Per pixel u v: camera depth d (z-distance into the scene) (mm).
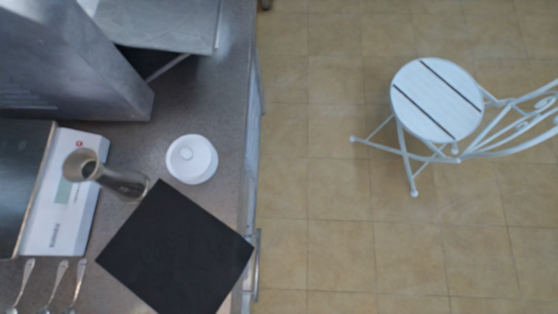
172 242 620
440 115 1167
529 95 1056
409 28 1850
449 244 1434
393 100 1183
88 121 717
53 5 405
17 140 596
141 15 561
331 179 1553
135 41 542
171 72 756
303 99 1709
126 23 550
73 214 595
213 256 609
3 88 561
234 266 604
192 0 590
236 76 748
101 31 501
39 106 628
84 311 583
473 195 1507
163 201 648
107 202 652
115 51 543
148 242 622
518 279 1377
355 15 1894
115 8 550
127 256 614
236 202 645
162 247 618
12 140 596
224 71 753
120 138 701
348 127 1645
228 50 774
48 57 461
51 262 614
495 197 1501
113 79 539
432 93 1194
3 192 562
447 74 1219
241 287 715
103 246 622
